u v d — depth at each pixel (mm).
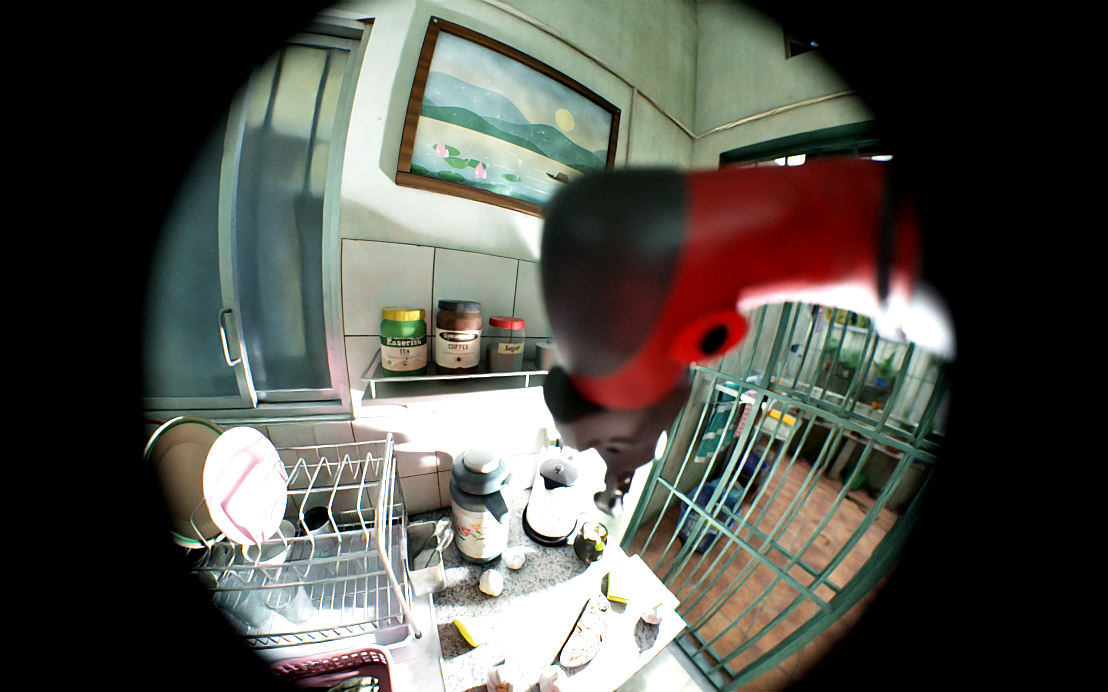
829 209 75
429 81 350
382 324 380
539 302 629
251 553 297
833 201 73
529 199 534
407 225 439
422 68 328
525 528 636
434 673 282
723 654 716
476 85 392
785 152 506
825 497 1703
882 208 53
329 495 492
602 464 991
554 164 532
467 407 617
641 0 453
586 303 98
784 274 93
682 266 86
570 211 87
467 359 445
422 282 481
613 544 623
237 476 240
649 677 671
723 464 1993
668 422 160
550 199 101
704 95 649
